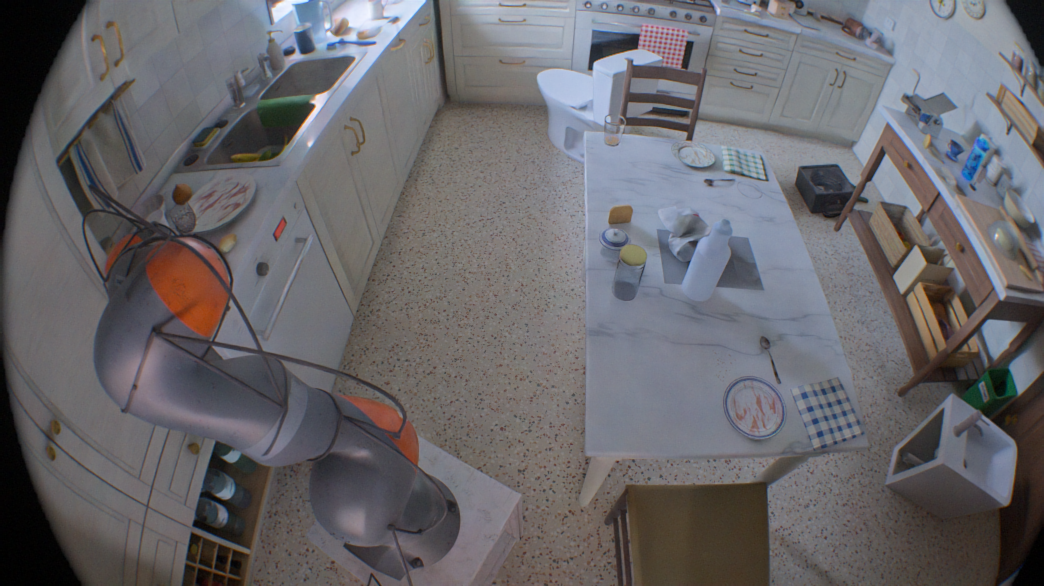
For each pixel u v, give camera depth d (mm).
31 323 470
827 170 2673
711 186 1516
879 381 1928
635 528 1133
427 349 1977
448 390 1863
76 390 617
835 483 1629
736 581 1035
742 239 1363
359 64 1772
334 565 1399
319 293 1591
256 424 498
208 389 459
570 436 1764
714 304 1204
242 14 1526
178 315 404
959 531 1406
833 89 2823
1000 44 1330
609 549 1499
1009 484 1125
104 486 661
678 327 1154
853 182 2932
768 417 998
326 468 644
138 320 372
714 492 1193
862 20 2810
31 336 468
